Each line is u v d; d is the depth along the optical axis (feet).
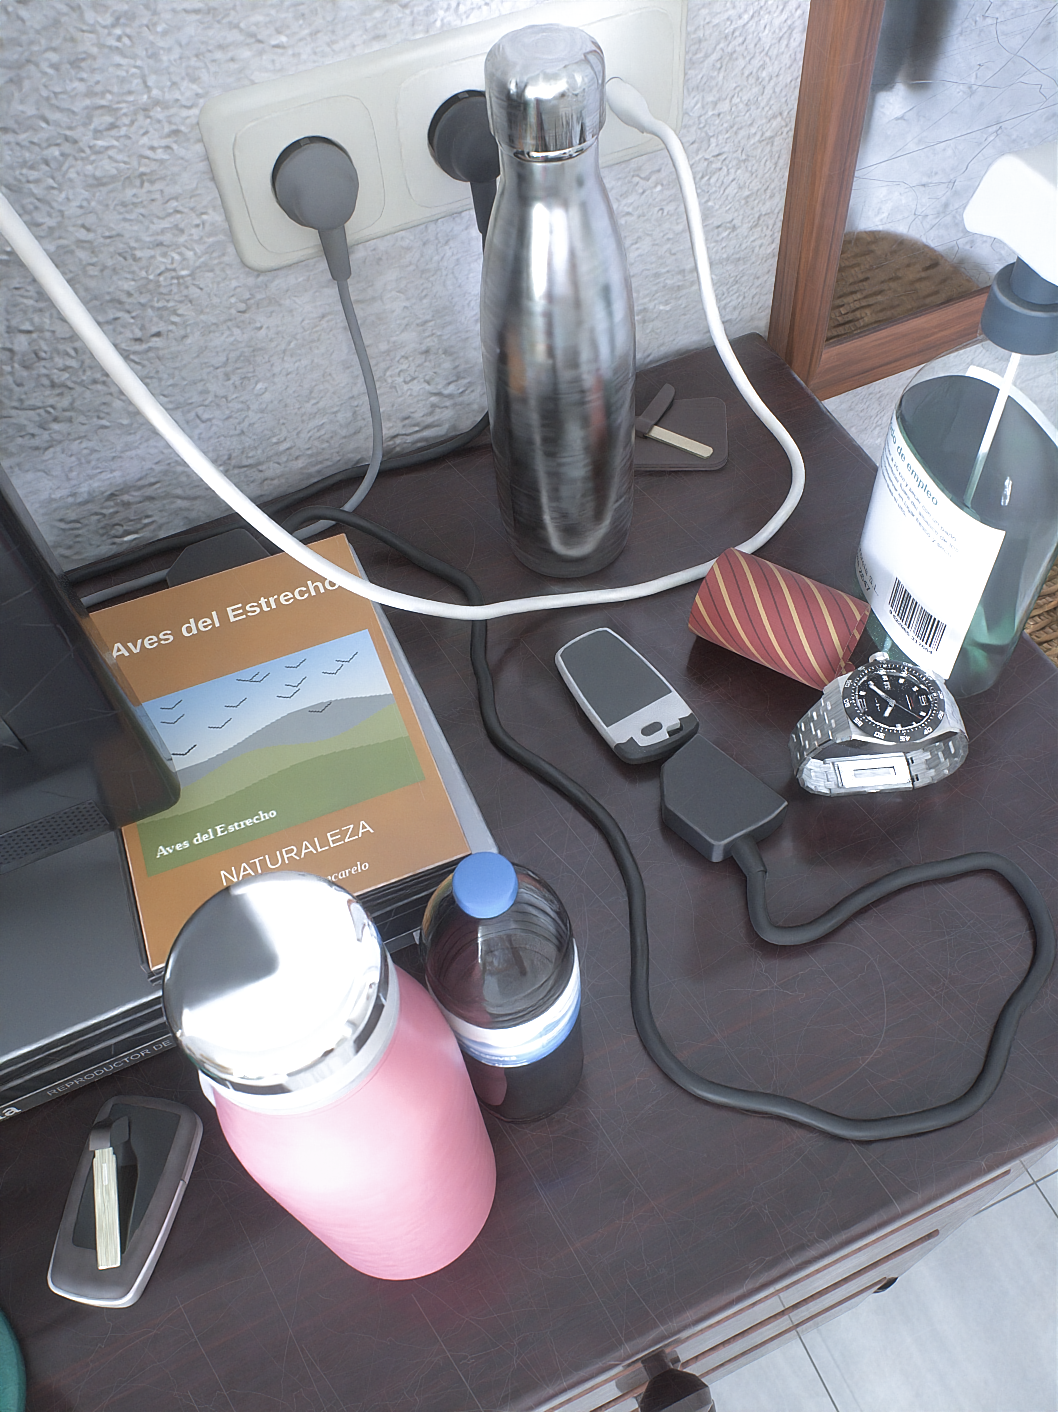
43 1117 1.579
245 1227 1.485
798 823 1.760
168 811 1.614
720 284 2.360
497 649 1.978
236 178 1.765
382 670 1.728
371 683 1.716
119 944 1.557
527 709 1.905
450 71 1.769
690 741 1.780
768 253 2.350
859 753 1.822
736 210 2.236
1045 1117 1.502
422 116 1.804
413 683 1.769
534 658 1.962
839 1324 3.877
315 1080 0.892
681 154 1.772
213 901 0.941
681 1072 1.537
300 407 2.165
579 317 1.613
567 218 1.525
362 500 2.193
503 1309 1.415
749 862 1.678
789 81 2.069
